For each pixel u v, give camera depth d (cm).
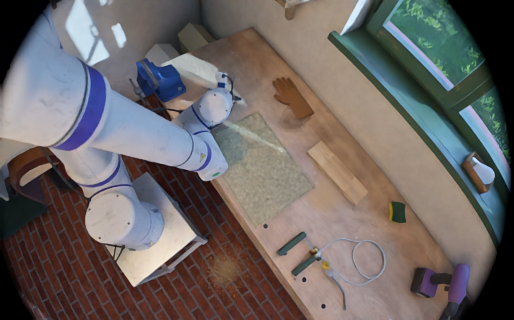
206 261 160.3
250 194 89.3
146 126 39.0
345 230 89.5
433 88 71.3
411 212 95.6
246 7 115.4
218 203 175.0
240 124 99.1
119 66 155.7
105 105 28.7
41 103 21.0
